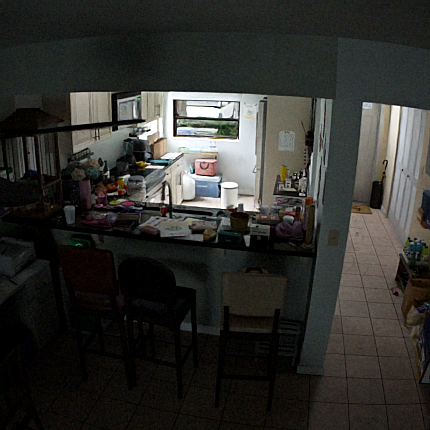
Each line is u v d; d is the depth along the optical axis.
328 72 2.128
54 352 3.197
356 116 2.355
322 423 2.514
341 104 2.354
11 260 2.891
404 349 3.229
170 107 7.235
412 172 5.091
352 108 2.346
